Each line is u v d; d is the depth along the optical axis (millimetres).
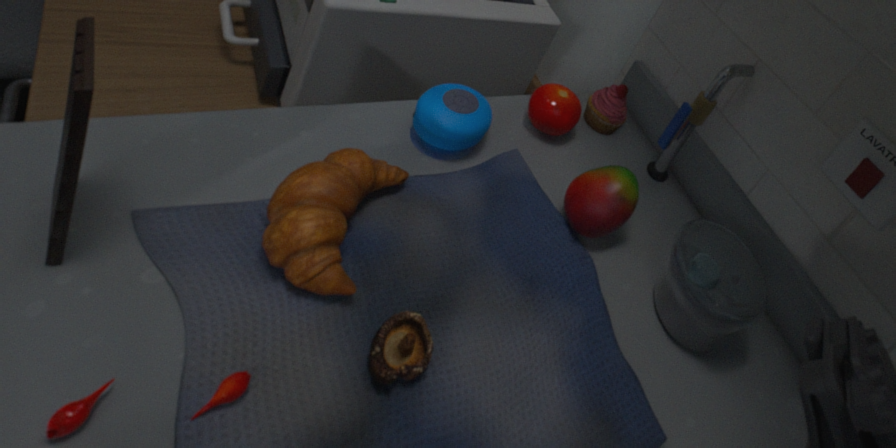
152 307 425
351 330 459
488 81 899
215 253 463
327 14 681
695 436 526
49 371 382
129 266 438
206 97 758
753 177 731
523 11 874
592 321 554
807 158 678
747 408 574
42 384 377
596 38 995
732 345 622
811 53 683
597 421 491
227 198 502
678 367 569
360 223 529
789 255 679
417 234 544
